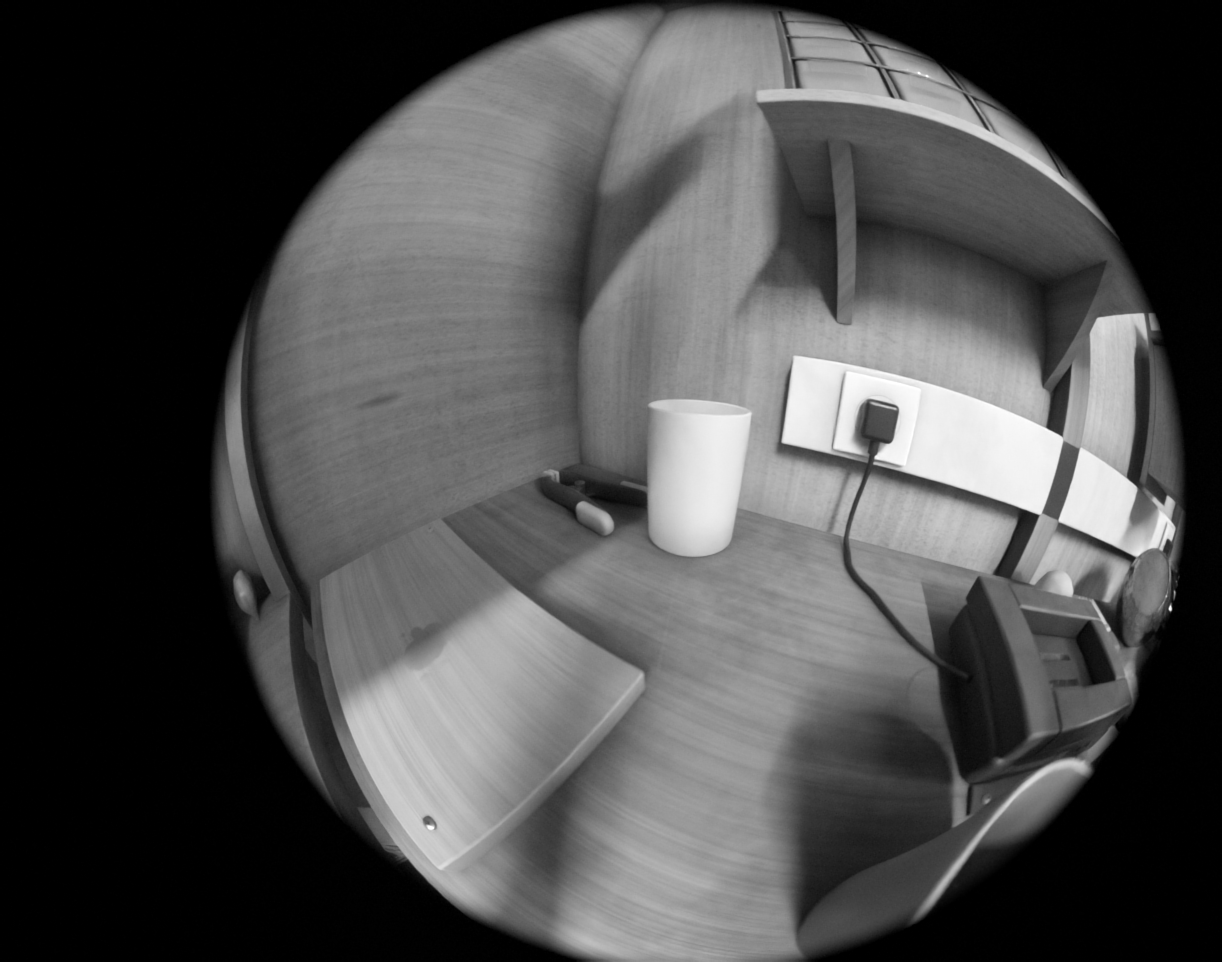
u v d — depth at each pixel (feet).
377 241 0.355
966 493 0.916
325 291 0.252
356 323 0.453
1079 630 0.269
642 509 1.175
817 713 0.444
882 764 0.312
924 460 0.874
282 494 0.281
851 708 0.444
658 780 0.322
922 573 0.855
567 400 1.588
